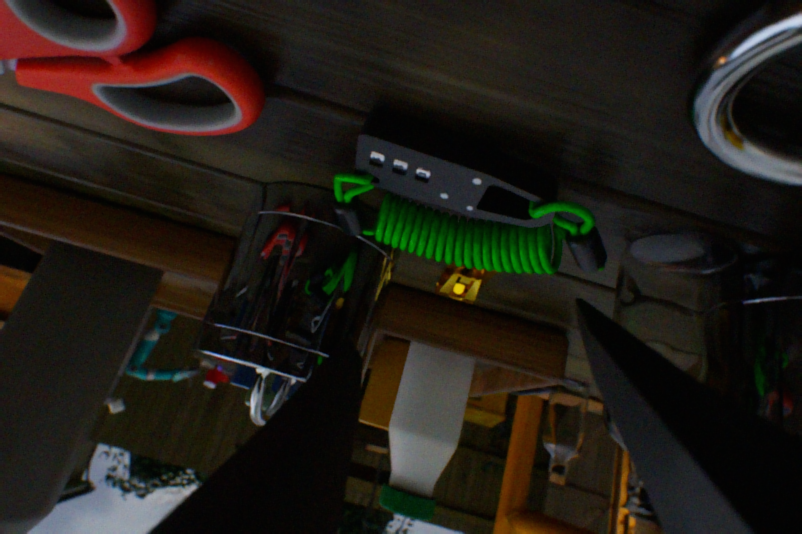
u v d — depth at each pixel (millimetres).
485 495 5424
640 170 138
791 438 64
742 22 82
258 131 177
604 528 4297
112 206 322
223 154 204
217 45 129
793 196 131
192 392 4413
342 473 113
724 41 85
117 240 313
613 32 98
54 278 324
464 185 144
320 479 104
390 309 311
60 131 229
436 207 197
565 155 141
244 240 209
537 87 118
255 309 189
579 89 115
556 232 173
